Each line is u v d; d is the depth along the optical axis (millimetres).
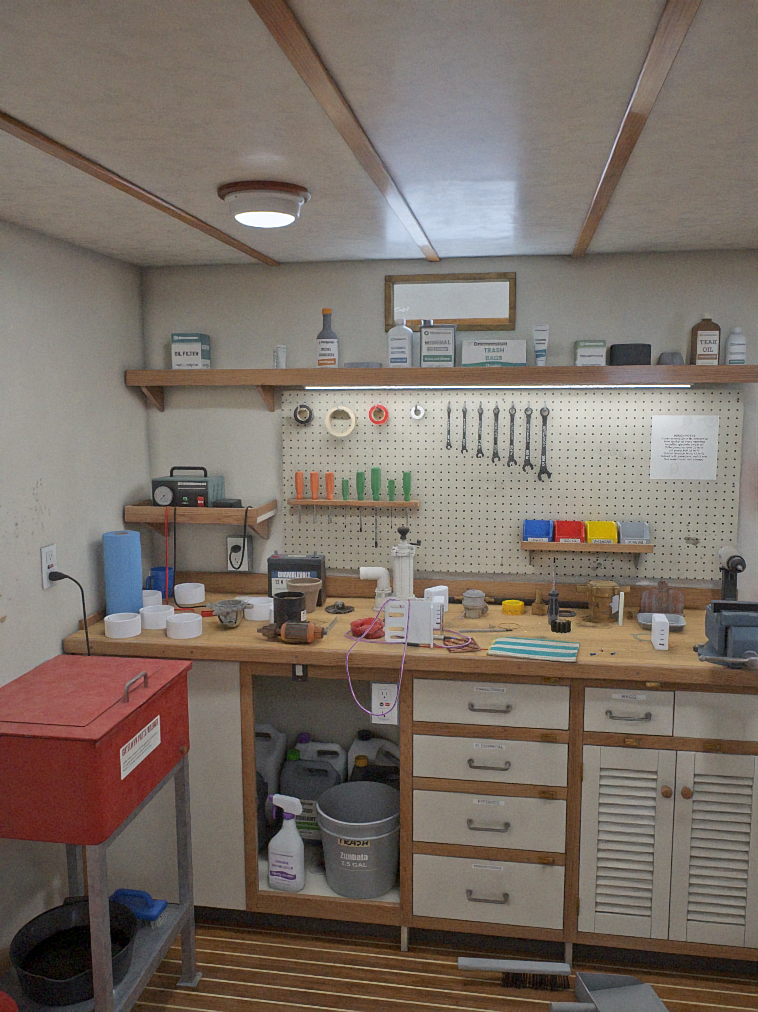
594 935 2279
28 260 2187
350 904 2384
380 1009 2171
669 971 2310
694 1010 2164
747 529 2635
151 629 2470
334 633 2422
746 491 2620
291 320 2779
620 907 2264
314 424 2788
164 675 2071
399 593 2659
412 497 2768
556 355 2658
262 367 2816
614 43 1035
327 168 1604
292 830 2456
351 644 2315
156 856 2467
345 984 2264
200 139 1419
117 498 2697
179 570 2961
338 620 2561
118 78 1144
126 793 1835
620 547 2551
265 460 2857
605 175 1624
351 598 2836
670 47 1023
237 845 2419
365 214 2017
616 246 2469
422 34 1007
